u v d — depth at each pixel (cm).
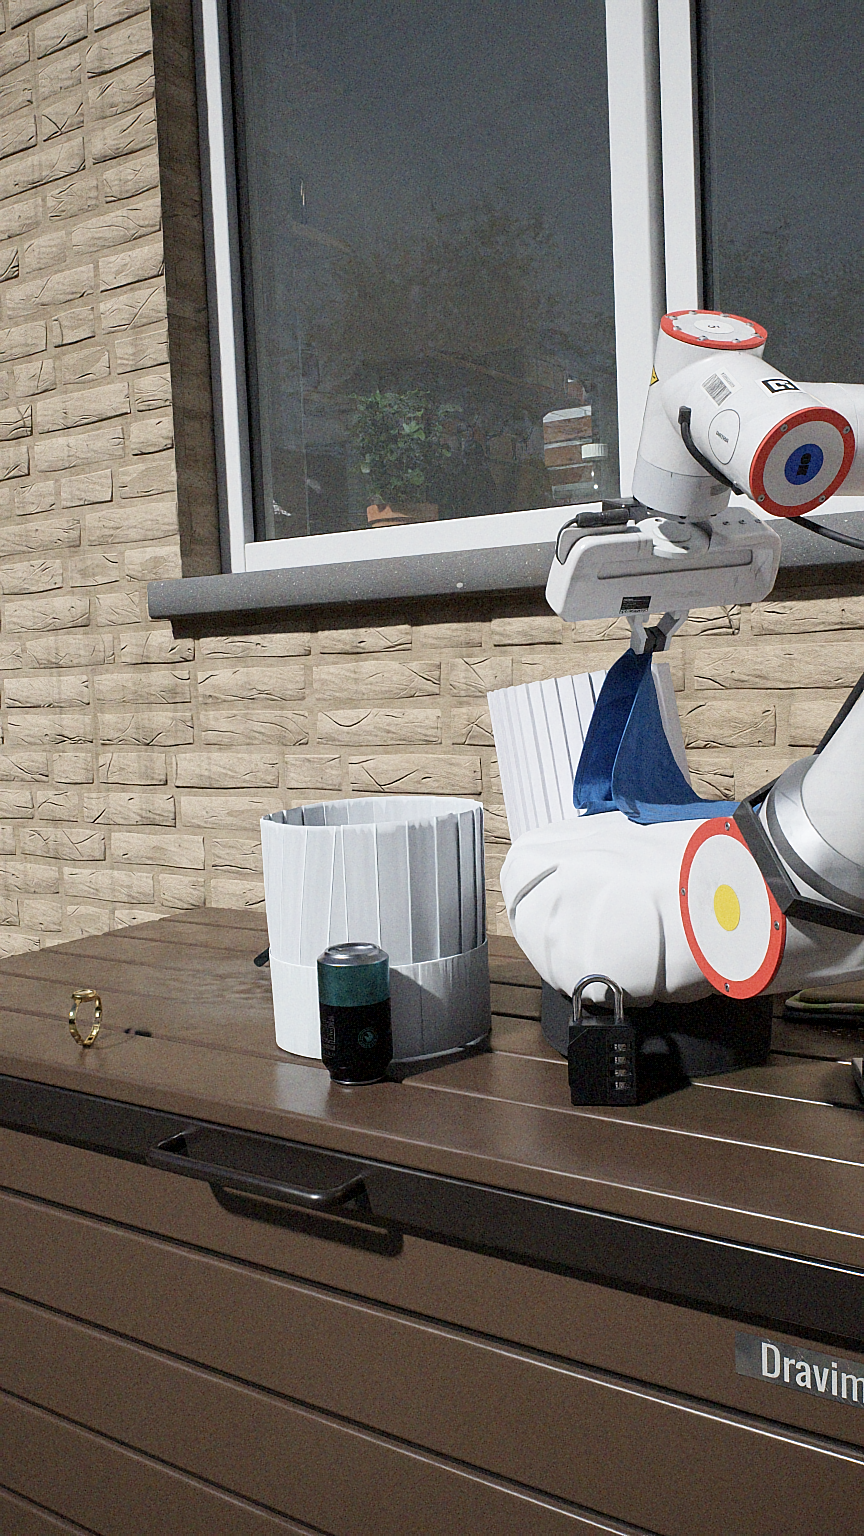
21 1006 129.4
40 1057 111.6
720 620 142.6
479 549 155.2
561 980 98.4
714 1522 81.1
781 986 79.0
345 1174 92.5
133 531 192.8
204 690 187.9
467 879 110.1
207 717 187.9
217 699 186.4
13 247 202.2
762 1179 79.5
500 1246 85.5
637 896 93.8
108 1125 106.7
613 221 154.4
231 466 192.0
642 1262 79.5
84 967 145.8
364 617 170.0
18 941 217.0
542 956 99.1
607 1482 85.3
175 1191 106.4
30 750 211.3
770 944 77.3
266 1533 104.1
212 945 154.8
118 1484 114.2
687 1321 80.9
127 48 184.9
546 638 155.0
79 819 206.0
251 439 192.5
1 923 219.2
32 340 201.8
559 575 103.6
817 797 74.4
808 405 84.6
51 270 198.1
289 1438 101.6
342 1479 98.8
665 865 95.2
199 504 191.3
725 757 144.0
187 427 189.1
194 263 189.8
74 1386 116.3
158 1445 110.6
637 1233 79.6
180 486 188.0
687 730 146.0
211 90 187.6
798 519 90.0
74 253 194.8
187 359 188.9
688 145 150.4
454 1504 92.8
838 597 135.1
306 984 107.7
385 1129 90.9
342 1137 92.4
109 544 196.4
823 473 87.6
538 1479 88.4
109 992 133.7
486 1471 91.7
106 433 194.2
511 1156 85.0
